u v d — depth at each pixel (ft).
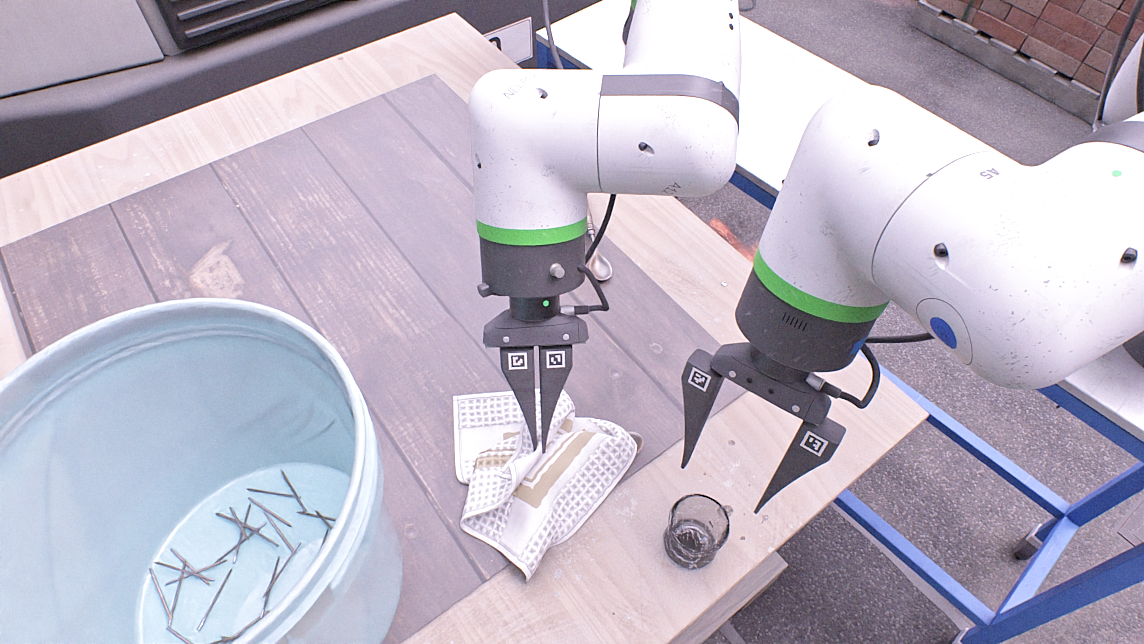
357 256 3.222
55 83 4.107
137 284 3.100
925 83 8.314
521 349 2.275
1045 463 5.349
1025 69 8.174
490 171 1.936
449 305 3.061
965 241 1.196
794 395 1.862
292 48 4.610
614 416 2.747
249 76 4.556
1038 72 8.074
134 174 3.539
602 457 2.548
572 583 2.369
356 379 2.826
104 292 3.070
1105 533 5.031
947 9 8.630
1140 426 2.644
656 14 1.904
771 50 4.112
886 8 9.307
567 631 2.277
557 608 2.319
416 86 4.008
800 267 1.572
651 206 3.466
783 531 2.490
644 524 2.496
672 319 3.038
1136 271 1.099
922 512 5.100
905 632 4.598
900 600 4.721
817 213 1.496
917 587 4.773
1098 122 2.559
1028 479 4.549
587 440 2.556
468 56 4.210
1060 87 7.960
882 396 2.833
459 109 3.887
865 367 2.916
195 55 4.339
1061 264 1.104
